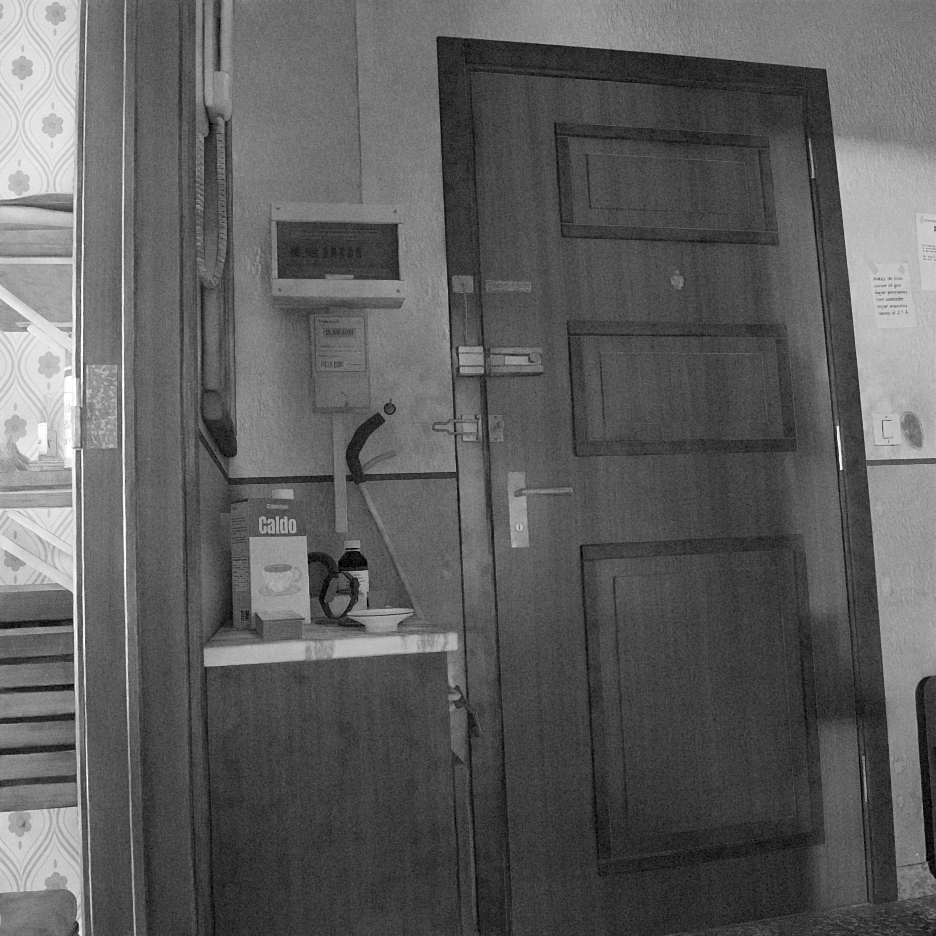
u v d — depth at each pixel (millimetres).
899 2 2392
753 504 2141
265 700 1027
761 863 2052
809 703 2106
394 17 2085
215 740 1011
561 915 1946
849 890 2091
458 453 1993
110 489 936
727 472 2136
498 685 1969
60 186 1890
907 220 2319
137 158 977
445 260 2047
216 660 1009
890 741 2152
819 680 2130
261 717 1024
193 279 1003
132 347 945
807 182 2267
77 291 958
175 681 929
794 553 2140
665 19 2233
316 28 2043
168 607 936
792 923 2023
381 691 1055
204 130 1144
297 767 1026
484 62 2105
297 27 2034
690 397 2128
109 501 934
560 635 2011
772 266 2220
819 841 2076
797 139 2275
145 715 920
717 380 2147
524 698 1980
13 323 1502
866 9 2366
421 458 1989
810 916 2054
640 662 2035
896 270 2292
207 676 1017
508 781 1953
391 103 2061
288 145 2001
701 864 2023
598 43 2187
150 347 959
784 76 2272
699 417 2128
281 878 1010
